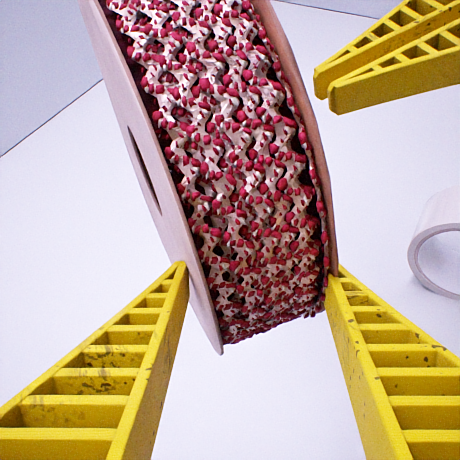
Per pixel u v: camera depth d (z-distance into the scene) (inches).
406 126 25.25
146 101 5.11
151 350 4.59
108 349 4.65
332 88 7.57
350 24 32.46
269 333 18.14
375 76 7.49
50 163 25.43
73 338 18.61
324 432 15.70
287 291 6.06
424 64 7.47
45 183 24.45
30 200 23.73
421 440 3.41
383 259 19.93
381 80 7.56
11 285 20.46
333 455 15.24
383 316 5.22
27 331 18.96
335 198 22.33
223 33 5.08
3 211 23.37
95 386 4.29
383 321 5.24
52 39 26.35
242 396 16.67
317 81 7.91
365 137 24.93
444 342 17.40
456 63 7.54
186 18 5.09
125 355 4.62
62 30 26.69
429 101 26.46
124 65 4.88
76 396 3.98
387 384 4.15
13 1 23.80
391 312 5.15
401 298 18.69
